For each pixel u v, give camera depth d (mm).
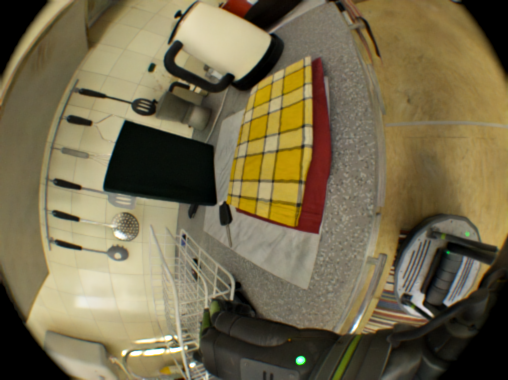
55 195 237
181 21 171
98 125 353
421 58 468
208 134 465
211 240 341
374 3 622
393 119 729
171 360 416
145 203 490
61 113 214
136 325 371
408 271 387
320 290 144
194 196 311
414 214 575
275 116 226
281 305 175
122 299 368
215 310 97
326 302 133
